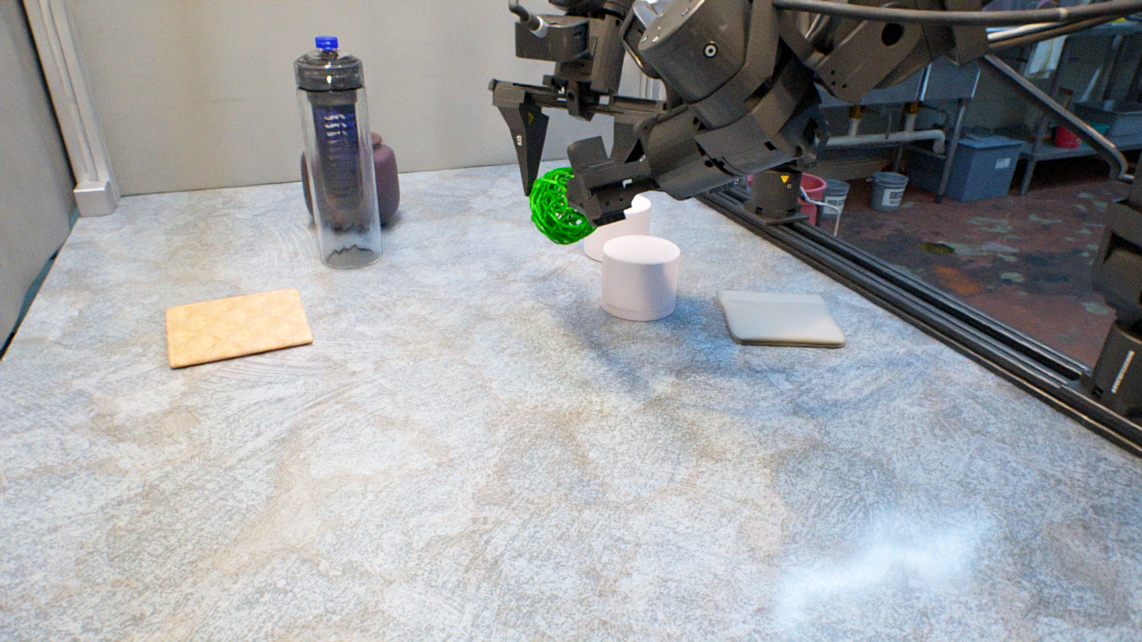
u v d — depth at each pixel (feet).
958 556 1.513
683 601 1.392
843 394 2.049
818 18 1.348
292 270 2.705
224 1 3.227
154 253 2.814
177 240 2.937
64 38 2.955
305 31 3.404
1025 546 1.543
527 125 2.100
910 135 13.018
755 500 1.649
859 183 14.332
